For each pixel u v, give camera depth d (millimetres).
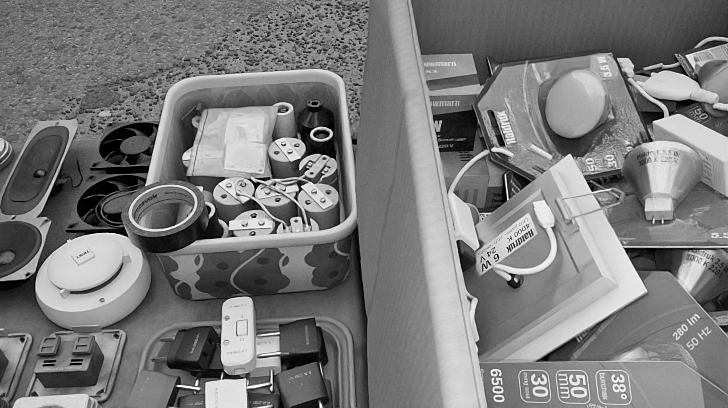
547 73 506
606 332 355
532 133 483
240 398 475
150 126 738
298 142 663
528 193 405
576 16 557
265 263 547
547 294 351
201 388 513
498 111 484
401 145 363
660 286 334
